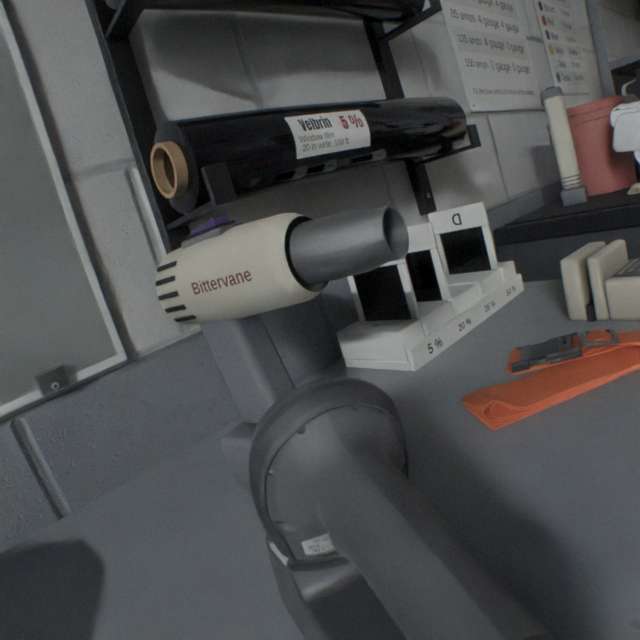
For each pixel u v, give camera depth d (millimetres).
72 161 440
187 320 372
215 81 545
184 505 388
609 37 1653
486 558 234
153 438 495
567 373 384
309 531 200
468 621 106
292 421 182
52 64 423
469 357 516
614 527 221
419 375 513
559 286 664
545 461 296
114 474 466
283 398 196
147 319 494
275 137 454
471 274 692
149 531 360
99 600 287
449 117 651
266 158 451
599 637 169
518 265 902
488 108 957
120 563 325
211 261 320
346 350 604
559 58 1262
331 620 196
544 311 581
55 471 427
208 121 420
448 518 276
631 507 229
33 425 416
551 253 841
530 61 1121
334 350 665
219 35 547
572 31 1356
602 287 472
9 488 399
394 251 284
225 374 378
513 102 1039
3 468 396
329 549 210
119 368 473
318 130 490
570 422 328
